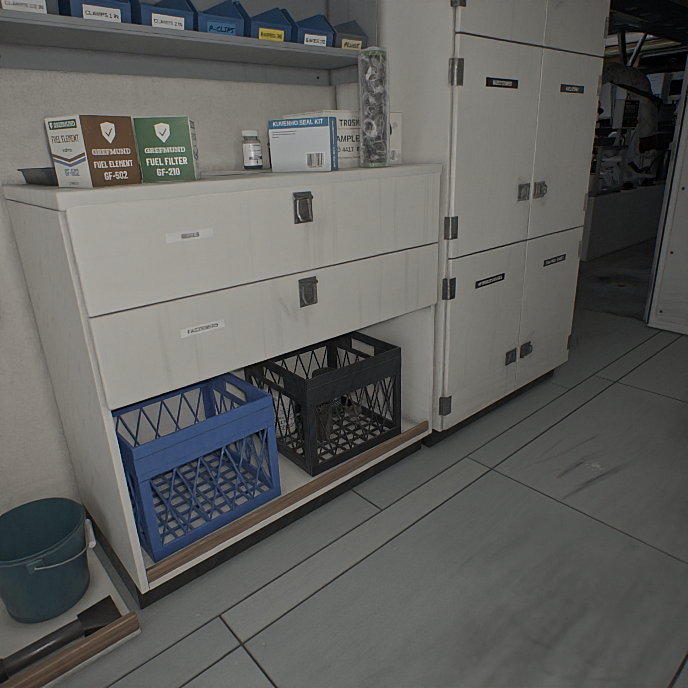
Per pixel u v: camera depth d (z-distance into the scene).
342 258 1.171
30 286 1.115
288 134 1.135
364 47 1.375
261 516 1.215
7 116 1.058
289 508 1.270
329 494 1.415
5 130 1.061
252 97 1.398
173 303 0.931
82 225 0.803
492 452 1.622
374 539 1.281
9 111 1.058
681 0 3.686
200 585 1.164
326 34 1.285
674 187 2.385
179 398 1.457
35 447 1.244
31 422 1.225
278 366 1.376
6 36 0.971
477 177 1.402
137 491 1.059
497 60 1.342
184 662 0.989
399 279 1.314
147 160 0.936
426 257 1.363
